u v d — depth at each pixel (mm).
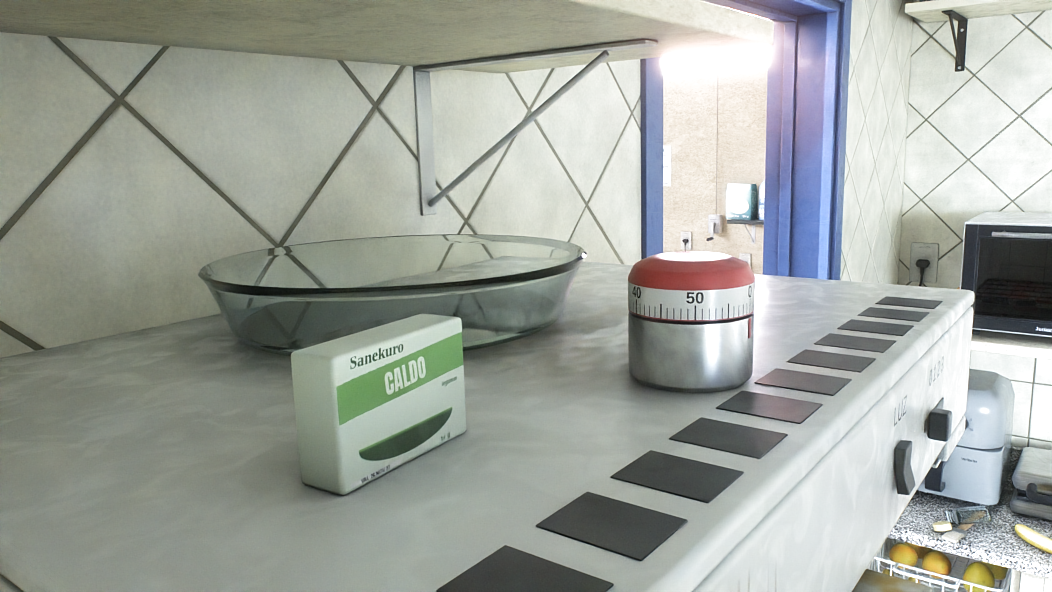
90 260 529
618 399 372
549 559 230
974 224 1902
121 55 533
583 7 453
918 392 465
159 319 571
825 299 587
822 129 1781
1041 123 2110
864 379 391
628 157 1072
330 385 269
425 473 294
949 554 2326
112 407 384
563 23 511
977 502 2017
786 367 416
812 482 313
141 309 560
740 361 379
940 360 513
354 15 456
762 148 4754
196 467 307
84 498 282
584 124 981
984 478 1998
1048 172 2119
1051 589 1788
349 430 276
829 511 336
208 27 482
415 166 759
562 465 298
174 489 287
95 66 521
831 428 331
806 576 317
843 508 354
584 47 629
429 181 771
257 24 477
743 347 380
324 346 284
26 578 236
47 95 500
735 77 4783
